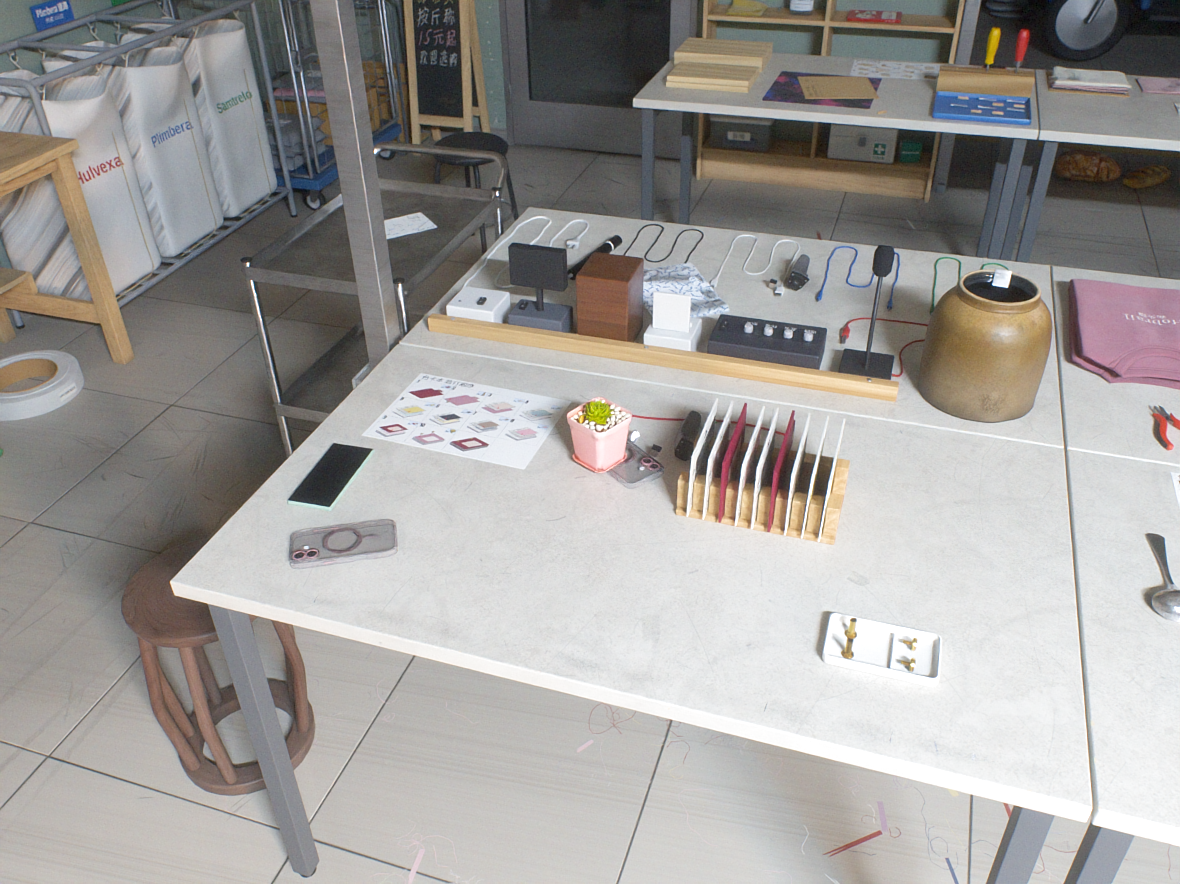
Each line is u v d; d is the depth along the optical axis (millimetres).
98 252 3229
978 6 4053
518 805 1998
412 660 2316
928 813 1963
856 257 2230
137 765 2097
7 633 2413
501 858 1906
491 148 3776
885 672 1253
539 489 1584
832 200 4454
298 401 2362
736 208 4405
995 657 1282
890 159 4376
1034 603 1358
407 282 2034
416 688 2248
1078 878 1217
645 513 1530
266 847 1935
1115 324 1897
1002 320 1621
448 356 1925
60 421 3155
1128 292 2009
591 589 1399
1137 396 1760
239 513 1552
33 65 3567
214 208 3969
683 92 3253
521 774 2057
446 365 1898
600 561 1445
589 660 1293
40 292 3556
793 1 4214
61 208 3305
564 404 1779
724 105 3136
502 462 1643
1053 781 1132
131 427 3119
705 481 1493
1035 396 1719
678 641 1316
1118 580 1390
